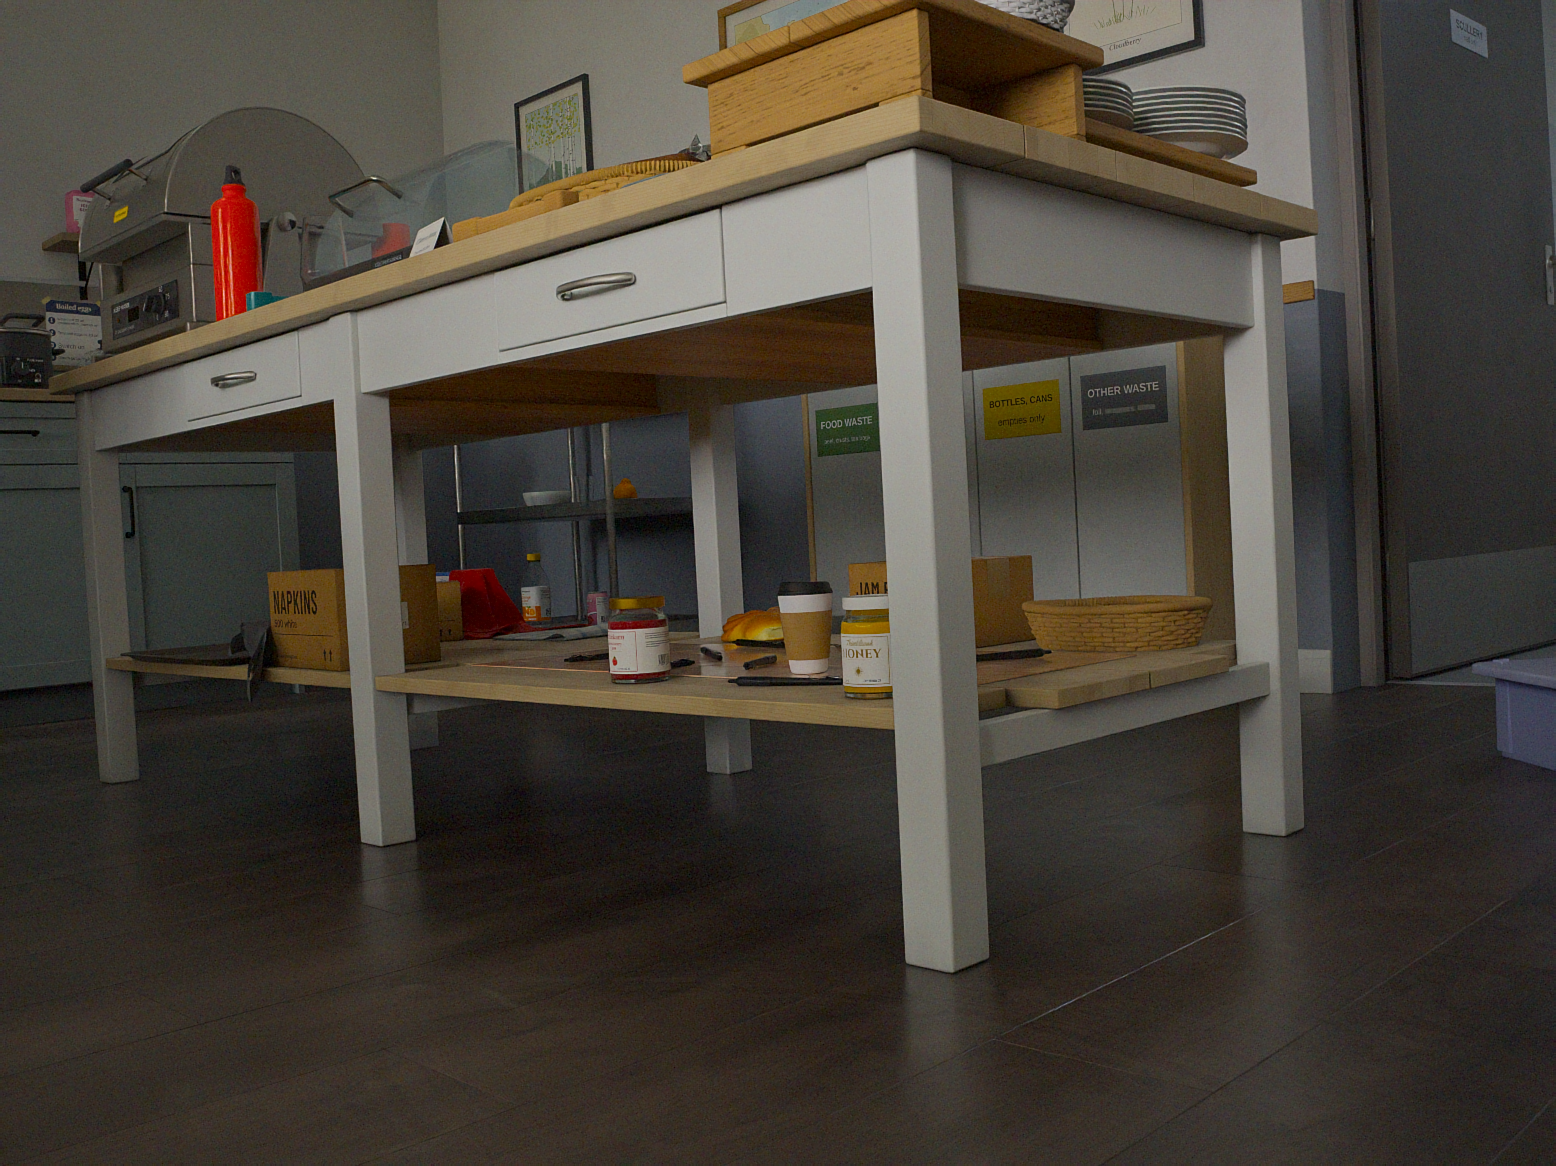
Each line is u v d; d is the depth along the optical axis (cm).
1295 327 315.6
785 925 152.1
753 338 167.1
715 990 131.4
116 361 250.7
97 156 451.2
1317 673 315.6
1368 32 322.4
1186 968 130.0
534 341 172.4
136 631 403.2
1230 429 181.5
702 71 144.7
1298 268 314.2
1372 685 322.3
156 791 262.6
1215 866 167.0
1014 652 175.6
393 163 526.7
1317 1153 90.7
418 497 322.2
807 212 140.7
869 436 364.1
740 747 252.3
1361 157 320.8
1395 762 226.8
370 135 520.1
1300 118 311.6
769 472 431.8
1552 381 387.1
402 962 145.1
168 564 410.7
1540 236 383.2
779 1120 101.1
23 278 434.6
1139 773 230.2
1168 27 331.0
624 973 138.0
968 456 343.1
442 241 185.3
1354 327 320.3
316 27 505.1
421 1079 112.3
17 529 381.7
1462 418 346.3
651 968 139.1
